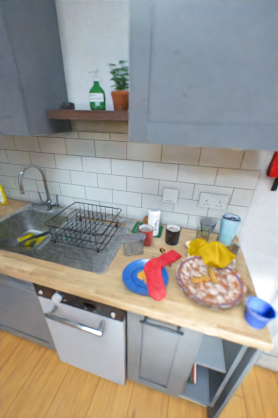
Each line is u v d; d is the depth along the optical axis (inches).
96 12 32.23
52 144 46.06
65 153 46.16
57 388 45.69
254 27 19.14
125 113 30.92
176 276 30.55
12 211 52.01
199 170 38.86
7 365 49.64
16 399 43.80
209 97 22.85
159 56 22.43
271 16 18.47
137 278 31.20
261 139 23.02
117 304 28.14
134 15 21.15
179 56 21.90
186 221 45.11
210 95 22.73
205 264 33.43
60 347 43.36
